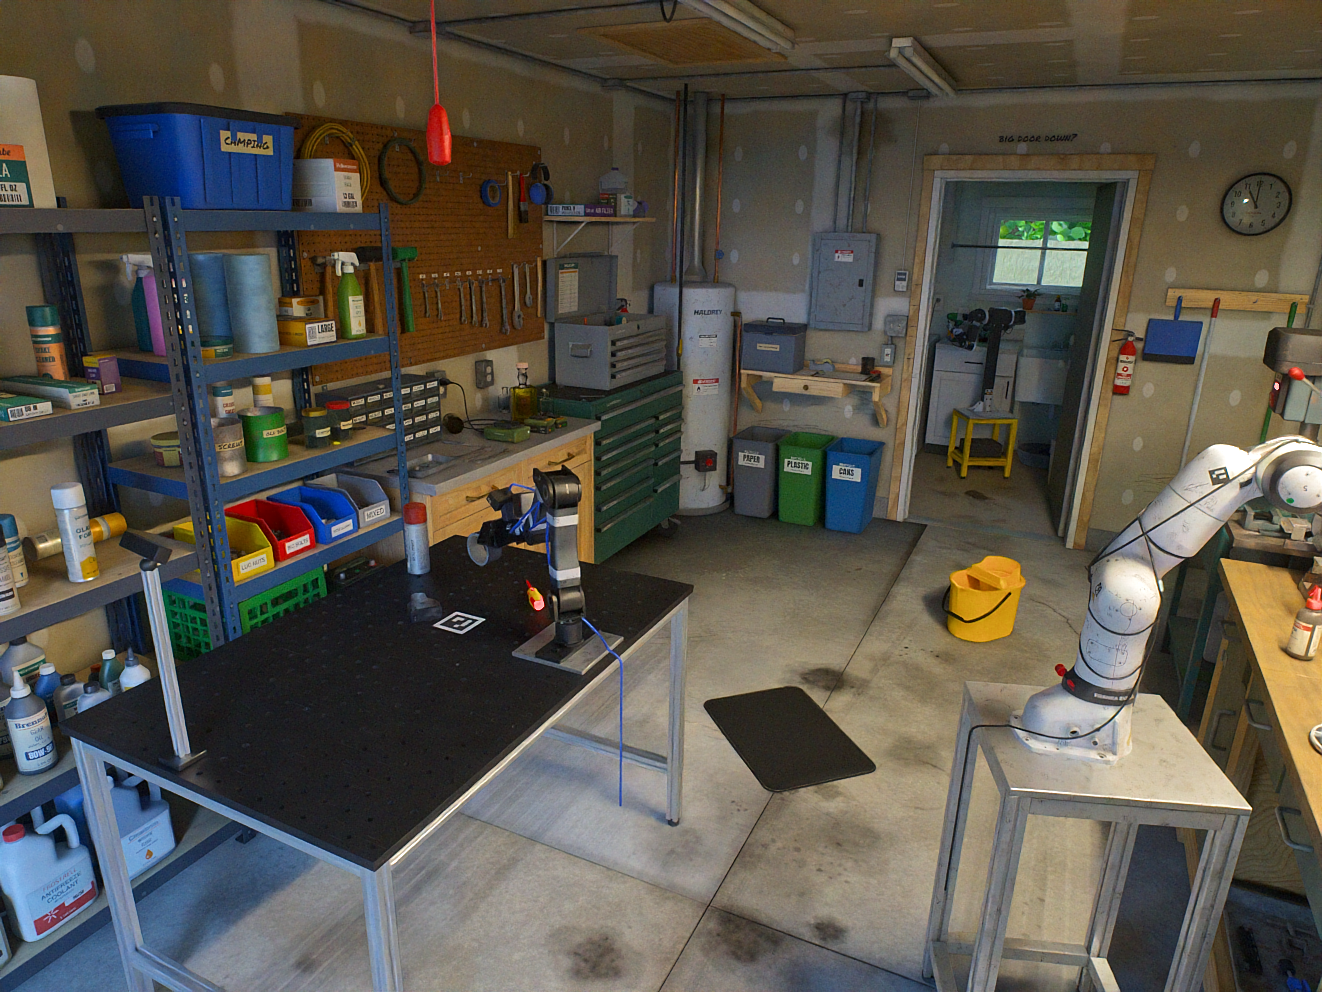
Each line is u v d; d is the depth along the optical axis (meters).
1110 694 1.618
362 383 3.352
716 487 5.560
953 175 4.806
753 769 2.967
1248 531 2.615
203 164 2.203
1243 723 2.126
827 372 5.268
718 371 5.310
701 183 5.125
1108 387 4.751
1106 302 4.717
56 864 2.097
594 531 4.237
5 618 1.885
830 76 4.351
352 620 2.210
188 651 2.691
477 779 1.621
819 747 3.087
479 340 3.941
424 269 3.543
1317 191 4.128
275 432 2.521
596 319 4.748
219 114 2.193
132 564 2.188
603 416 4.080
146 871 2.319
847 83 4.559
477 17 3.197
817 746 3.093
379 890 1.426
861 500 5.166
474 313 3.841
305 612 2.248
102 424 2.004
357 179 2.614
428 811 1.507
